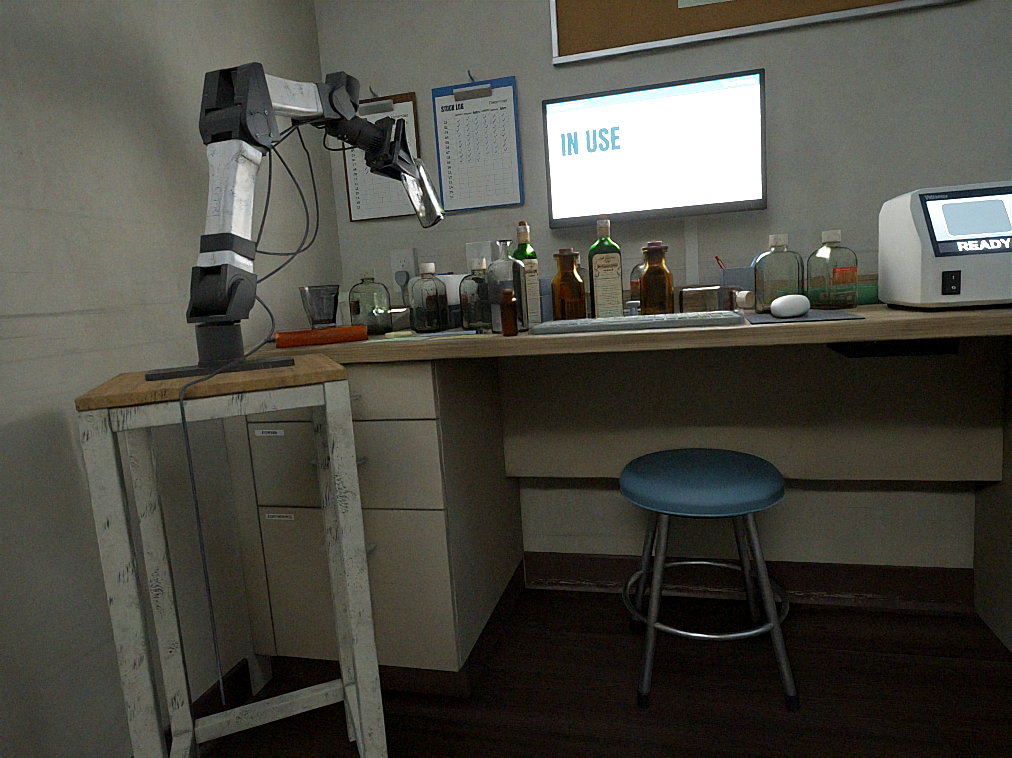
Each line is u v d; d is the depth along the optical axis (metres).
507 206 1.702
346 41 1.745
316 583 1.347
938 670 1.335
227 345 0.934
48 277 0.988
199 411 0.820
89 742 1.028
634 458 1.585
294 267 1.620
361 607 0.924
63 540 0.997
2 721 0.900
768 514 1.651
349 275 1.845
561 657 1.477
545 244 1.691
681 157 1.487
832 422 1.458
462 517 1.344
